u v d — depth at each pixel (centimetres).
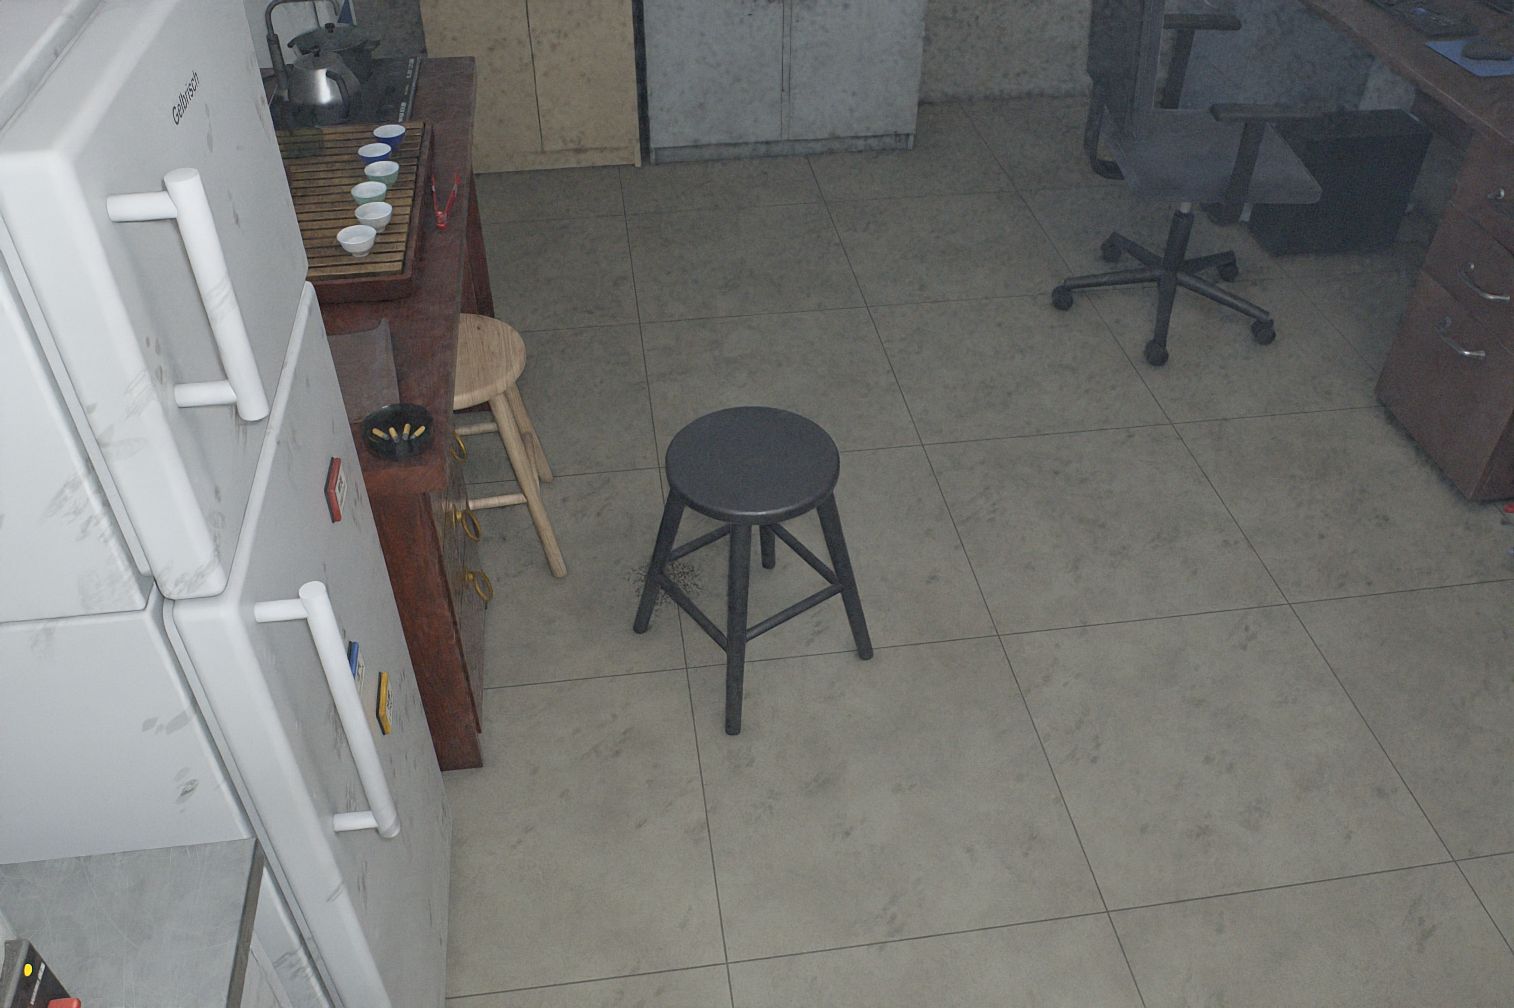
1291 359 310.3
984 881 196.8
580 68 364.7
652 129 381.3
